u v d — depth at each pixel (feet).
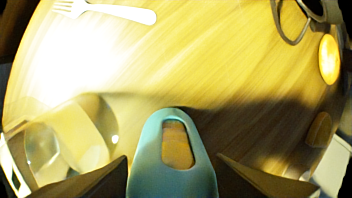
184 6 0.619
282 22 0.639
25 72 0.619
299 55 0.675
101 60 0.645
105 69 0.654
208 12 0.627
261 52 0.667
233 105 0.709
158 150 0.369
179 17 0.628
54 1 0.563
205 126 0.721
